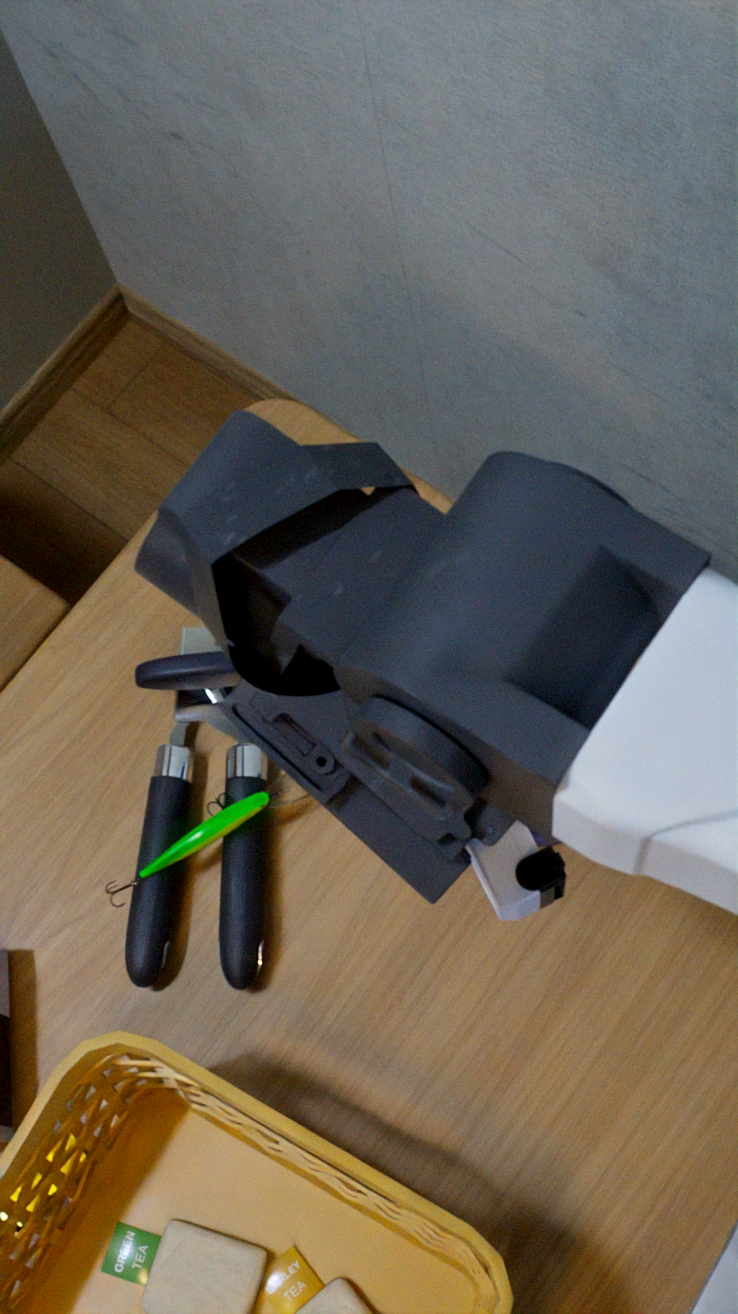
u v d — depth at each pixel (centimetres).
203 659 86.3
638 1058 81.7
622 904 84.4
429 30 99.0
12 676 124.5
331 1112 82.4
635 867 40.4
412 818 56.3
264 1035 84.0
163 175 145.0
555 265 112.6
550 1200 79.9
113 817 88.8
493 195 110.3
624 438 127.9
